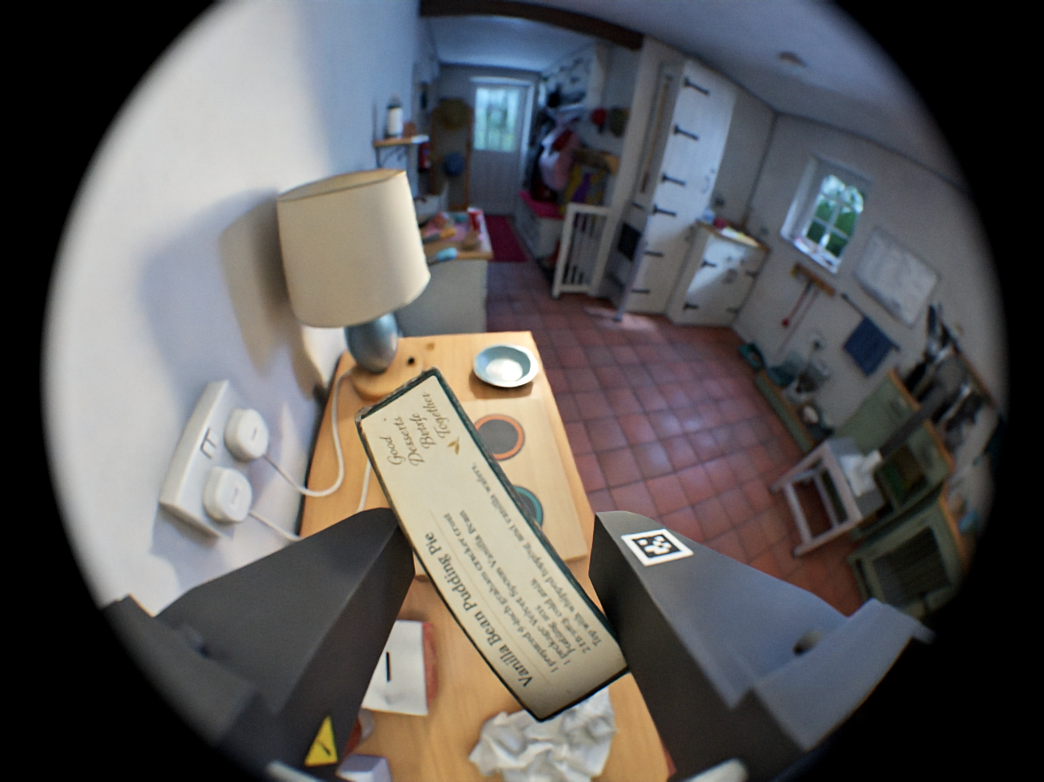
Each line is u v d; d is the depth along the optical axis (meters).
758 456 1.470
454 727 0.186
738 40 0.652
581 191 2.257
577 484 0.451
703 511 1.218
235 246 0.236
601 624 0.058
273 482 0.312
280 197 0.274
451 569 0.066
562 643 0.056
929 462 0.539
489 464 0.080
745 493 1.289
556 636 0.057
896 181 0.628
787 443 1.558
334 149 0.471
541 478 0.432
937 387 0.422
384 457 0.081
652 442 1.498
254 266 0.285
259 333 0.310
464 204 2.615
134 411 0.100
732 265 2.031
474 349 0.651
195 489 0.143
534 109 2.922
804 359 1.776
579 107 1.928
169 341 0.146
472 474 0.079
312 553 0.051
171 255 0.134
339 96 0.411
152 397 0.123
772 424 1.674
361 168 0.672
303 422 0.429
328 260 0.292
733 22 0.516
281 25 0.129
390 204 0.308
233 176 0.197
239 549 0.205
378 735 0.156
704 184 1.660
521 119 3.155
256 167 0.237
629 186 1.882
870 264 1.054
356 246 0.300
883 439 0.876
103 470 0.057
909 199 0.583
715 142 1.418
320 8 0.177
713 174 1.602
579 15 0.930
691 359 2.073
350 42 0.346
